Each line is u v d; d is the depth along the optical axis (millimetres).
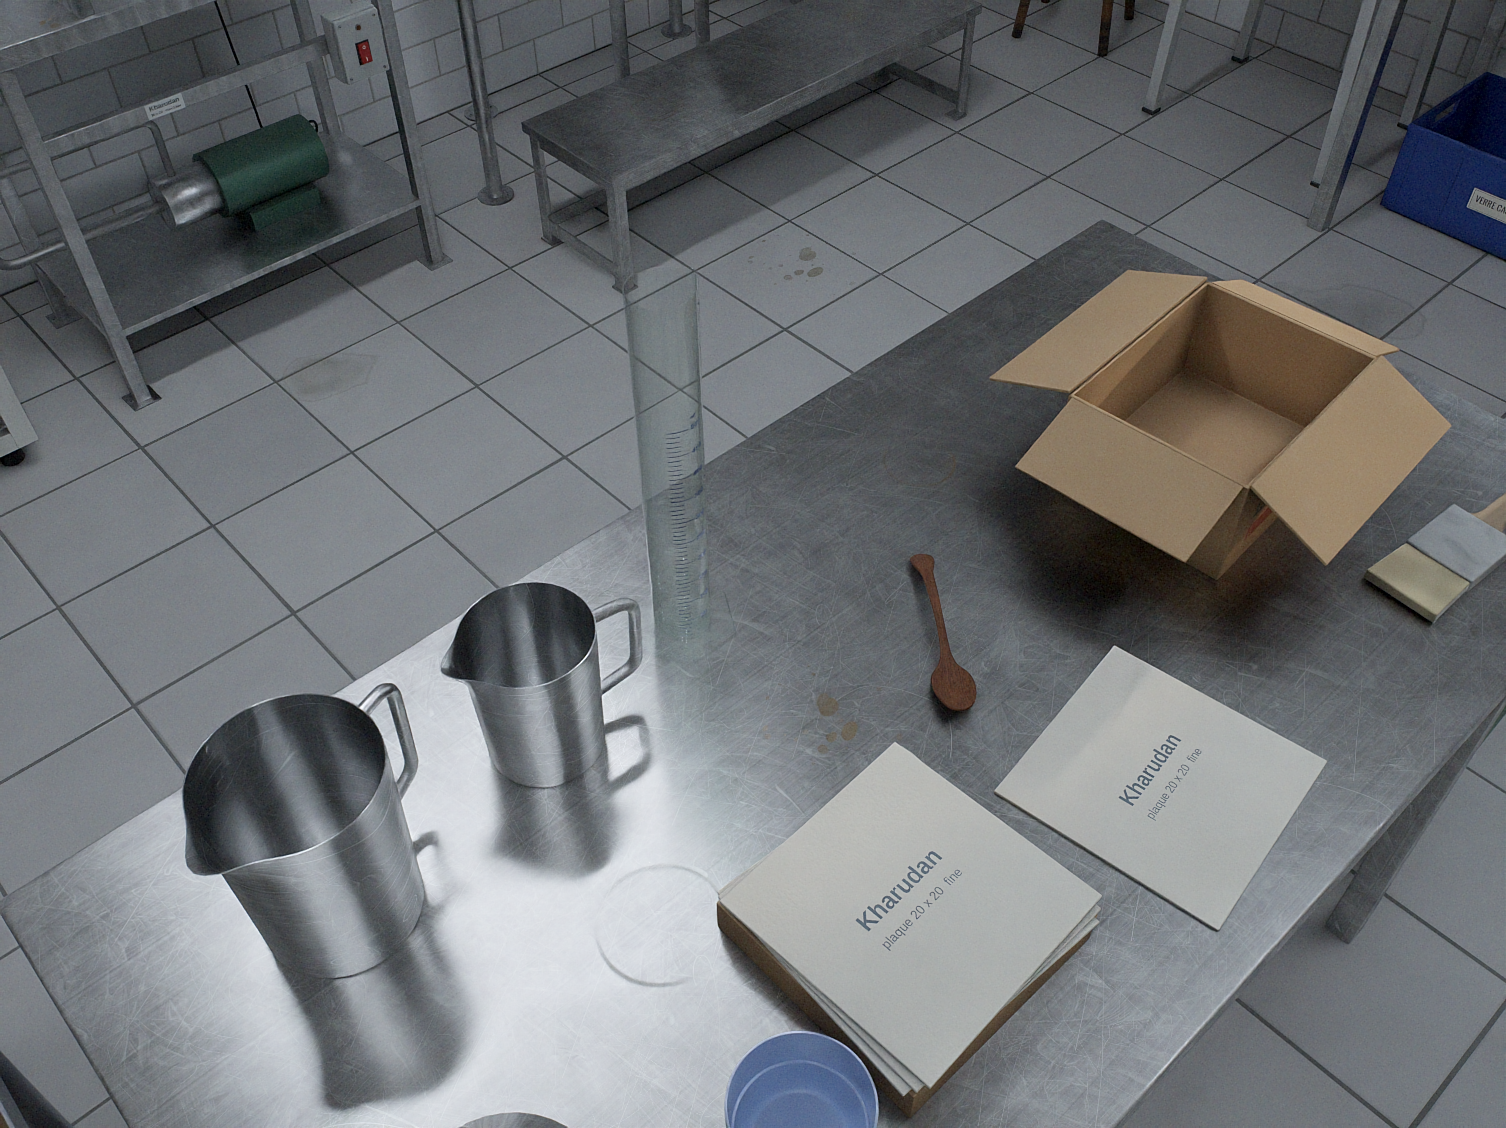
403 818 992
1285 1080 1830
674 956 1030
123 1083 967
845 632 1248
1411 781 1132
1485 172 3045
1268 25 3829
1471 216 3118
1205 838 1092
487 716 1075
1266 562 1303
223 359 2916
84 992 1014
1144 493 1223
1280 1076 1834
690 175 3405
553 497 2616
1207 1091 1821
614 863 1085
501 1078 967
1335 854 1085
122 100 3033
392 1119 948
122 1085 966
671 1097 957
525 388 2840
